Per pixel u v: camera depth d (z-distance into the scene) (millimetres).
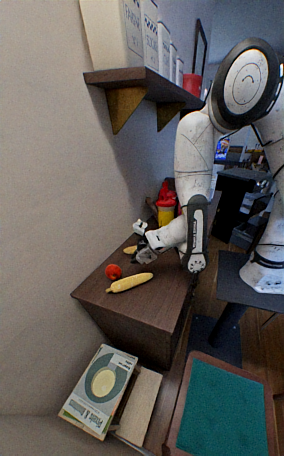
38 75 360
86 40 437
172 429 590
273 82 243
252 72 230
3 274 392
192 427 574
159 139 968
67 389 739
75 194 524
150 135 862
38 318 510
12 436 404
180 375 1096
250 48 221
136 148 773
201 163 362
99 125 544
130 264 716
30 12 323
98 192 615
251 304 559
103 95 529
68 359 693
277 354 1199
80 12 407
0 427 415
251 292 599
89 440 619
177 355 1192
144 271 682
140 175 868
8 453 341
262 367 1134
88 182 560
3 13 292
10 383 477
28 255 435
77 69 434
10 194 366
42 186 425
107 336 933
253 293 595
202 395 643
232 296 585
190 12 936
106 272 603
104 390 668
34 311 492
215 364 752
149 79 422
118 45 398
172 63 656
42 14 341
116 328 727
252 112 265
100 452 567
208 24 1249
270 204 2886
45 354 571
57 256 519
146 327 564
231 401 630
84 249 621
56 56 382
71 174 493
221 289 609
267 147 352
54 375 639
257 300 571
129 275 663
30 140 376
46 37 357
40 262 471
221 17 2201
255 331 1333
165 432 892
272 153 351
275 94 264
